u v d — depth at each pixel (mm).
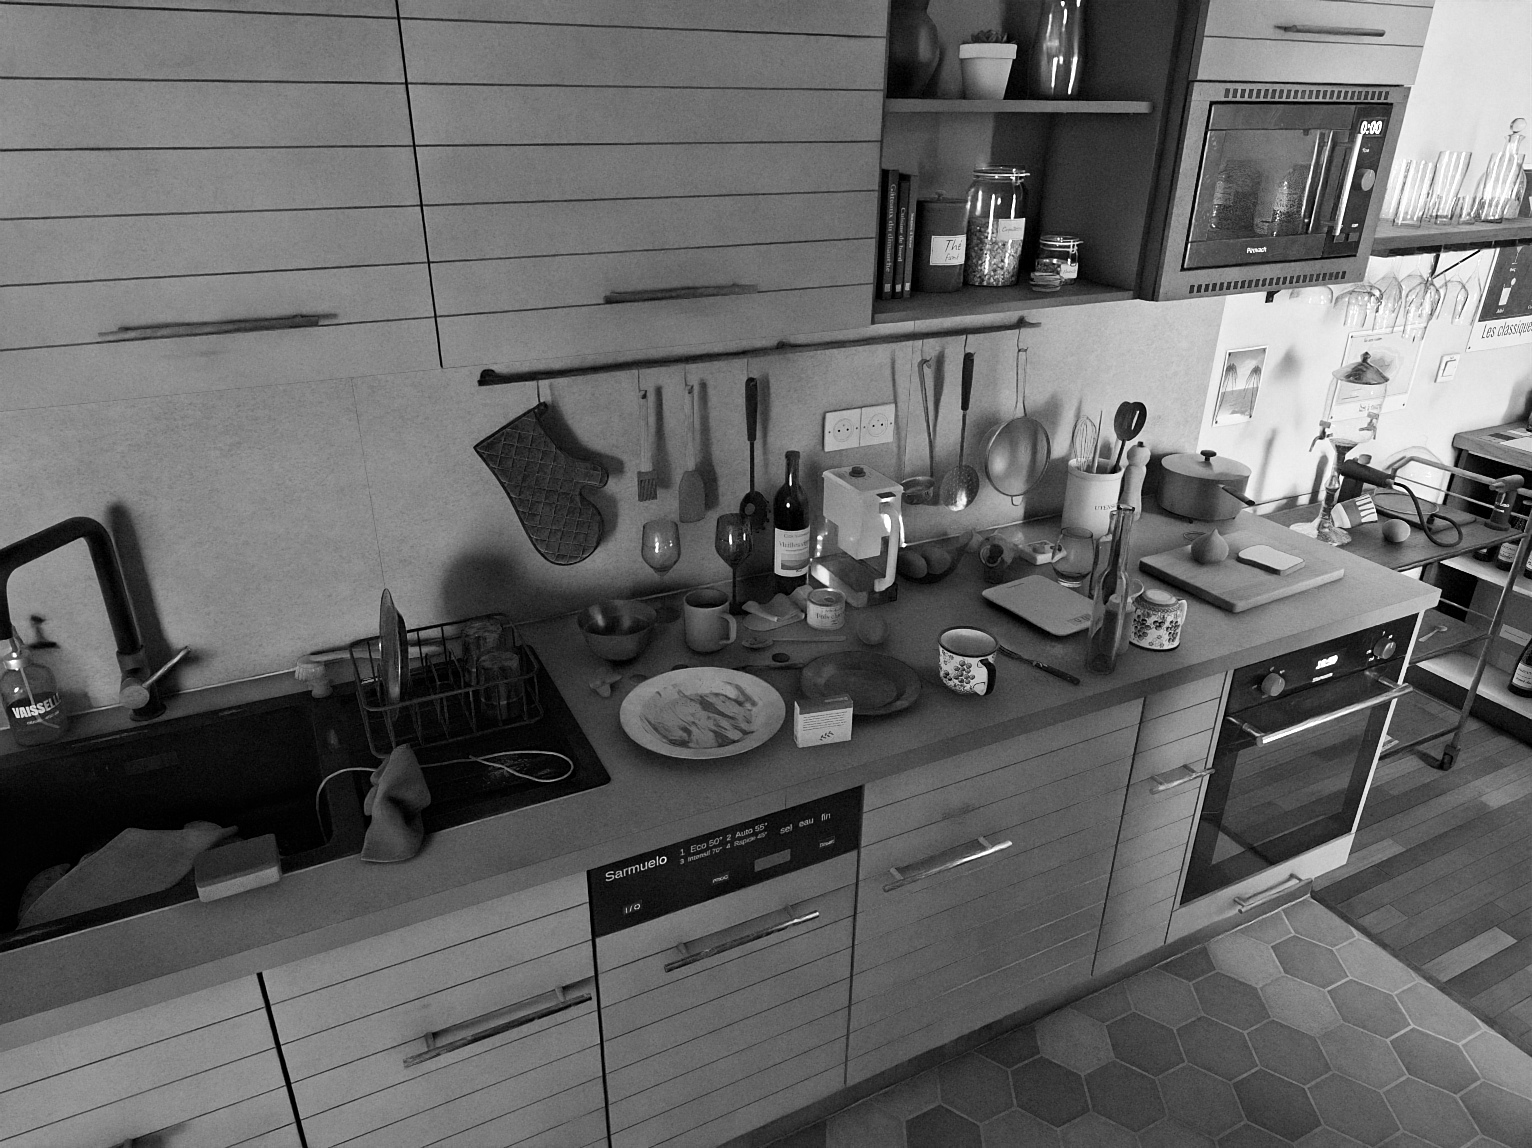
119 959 1204
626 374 1880
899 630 1967
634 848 1428
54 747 1580
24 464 1511
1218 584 2117
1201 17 1749
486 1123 1528
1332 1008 2276
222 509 1657
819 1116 2008
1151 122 1857
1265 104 1870
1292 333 2666
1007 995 2032
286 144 1239
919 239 1891
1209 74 1787
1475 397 3157
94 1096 1223
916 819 1706
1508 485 2710
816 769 1558
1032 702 1737
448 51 1279
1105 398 2447
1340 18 1873
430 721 1670
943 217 1861
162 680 1716
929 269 1901
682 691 1740
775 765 1566
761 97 1478
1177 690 1900
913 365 2160
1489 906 2570
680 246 1508
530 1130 1575
